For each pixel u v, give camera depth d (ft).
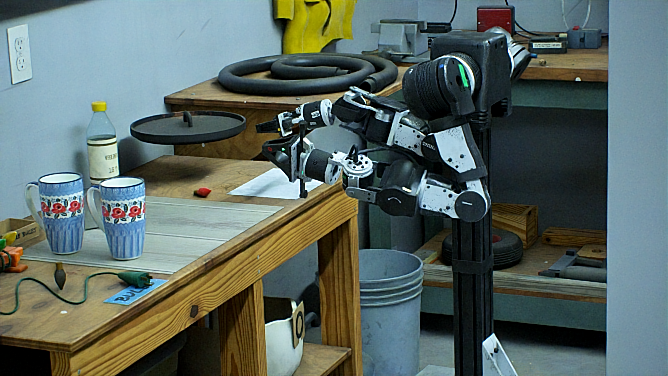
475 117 9.189
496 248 15.773
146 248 9.544
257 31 13.440
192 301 9.174
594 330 15.894
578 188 16.809
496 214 16.572
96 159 10.795
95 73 11.089
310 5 13.906
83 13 10.892
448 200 8.904
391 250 14.824
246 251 9.794
